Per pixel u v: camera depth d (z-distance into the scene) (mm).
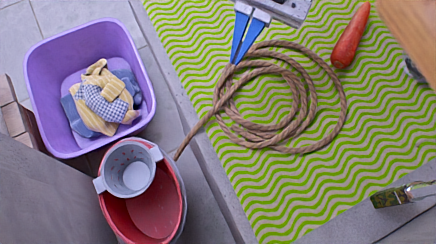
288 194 529
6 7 1579
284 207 522
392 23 106
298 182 535
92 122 1316
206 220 1284
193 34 619
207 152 549
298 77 594
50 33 1535
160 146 1374
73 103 1372
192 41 614
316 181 536
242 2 423
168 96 1445
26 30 1539
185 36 617
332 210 522
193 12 634
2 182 655
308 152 551
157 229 1267
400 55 611
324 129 564
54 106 1340
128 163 1197
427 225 463
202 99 578
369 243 508
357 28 585
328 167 543
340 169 543
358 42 583
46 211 785
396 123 570
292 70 598
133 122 1403
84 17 1566
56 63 1386
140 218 1278
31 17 1561
